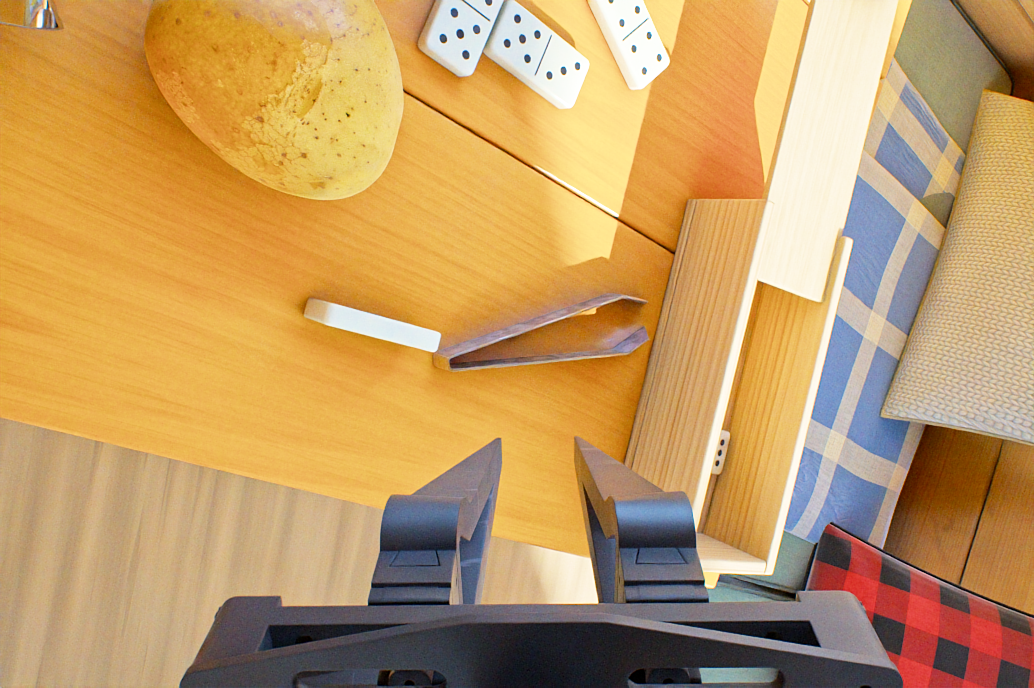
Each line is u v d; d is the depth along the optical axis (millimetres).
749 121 436
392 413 337
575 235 379
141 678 393
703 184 422
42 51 251
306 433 317
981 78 1099
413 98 324
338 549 444
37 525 359
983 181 1047
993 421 993
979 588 1120
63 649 372
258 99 235
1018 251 988
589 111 374
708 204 405
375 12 262
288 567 429
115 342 274
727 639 167
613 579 238
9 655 359
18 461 351
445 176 336
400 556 204
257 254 297
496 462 269
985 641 935
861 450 1041
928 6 1008
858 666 168
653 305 414
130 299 275
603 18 364
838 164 410
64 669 373
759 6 428
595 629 166
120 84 265
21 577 358
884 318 1029
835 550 996
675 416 395
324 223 310
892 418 1047
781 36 441
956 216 1063
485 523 254
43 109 253
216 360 294
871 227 980
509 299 363
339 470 327
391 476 341
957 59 1059
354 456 330
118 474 375
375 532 455
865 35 408
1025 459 1129
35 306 259
